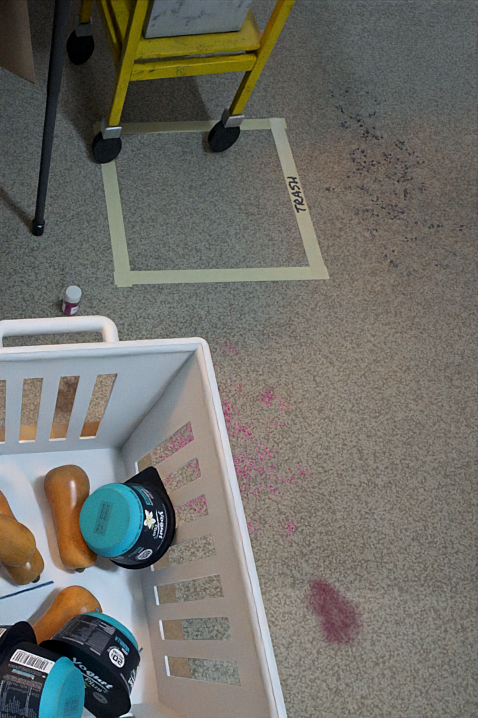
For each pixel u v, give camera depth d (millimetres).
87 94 1226
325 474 961
